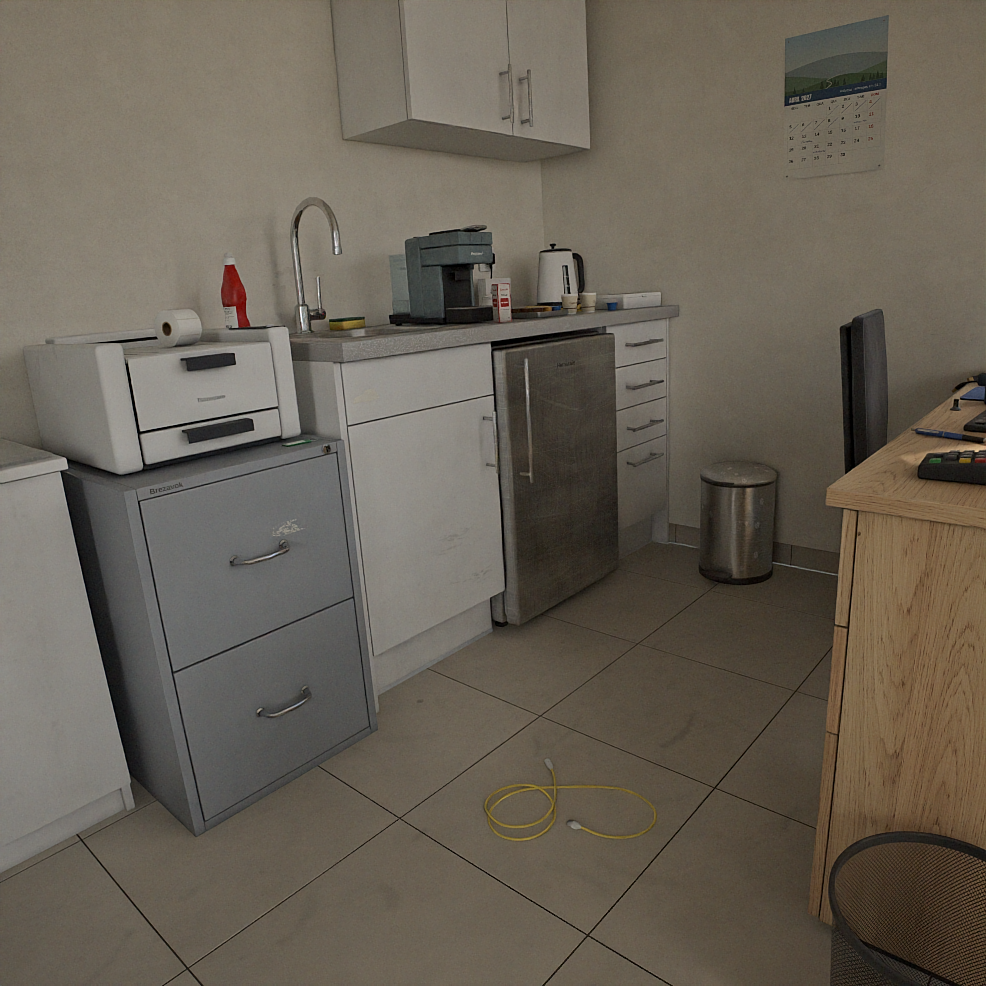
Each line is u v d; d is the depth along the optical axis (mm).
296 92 2032
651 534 2890
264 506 1433
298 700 1553
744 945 1102
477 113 2143
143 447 1338
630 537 2769
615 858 1300
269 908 1228
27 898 1260
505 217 2748
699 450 2697
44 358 1447
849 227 2182
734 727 1663
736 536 2391
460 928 1171
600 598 2401
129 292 1769
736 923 1144
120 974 1104
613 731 1681
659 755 1583
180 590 1322
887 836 925
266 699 1492
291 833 1408
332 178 2161
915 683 927
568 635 2161
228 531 1381
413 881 1275
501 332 1917
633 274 2707
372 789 1528
